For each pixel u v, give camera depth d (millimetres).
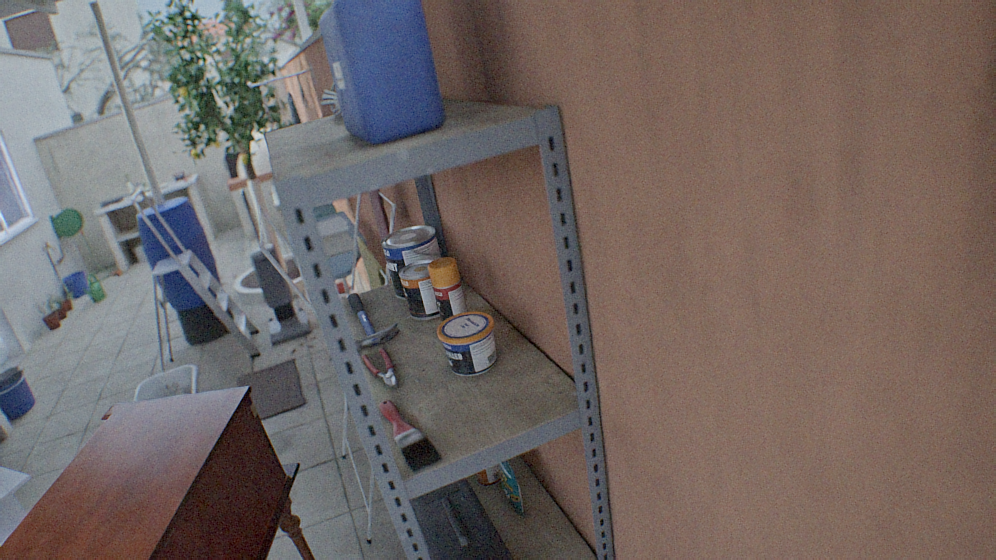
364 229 3576
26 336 4988
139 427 1348
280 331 4050
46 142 6474
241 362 3864
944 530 386
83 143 6654
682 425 749
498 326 1309
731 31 462
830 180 417
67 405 3726
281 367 3674
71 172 6698
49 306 5257
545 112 785
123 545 958
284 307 4163
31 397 3803
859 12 345
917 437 396
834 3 360
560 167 819
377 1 736
